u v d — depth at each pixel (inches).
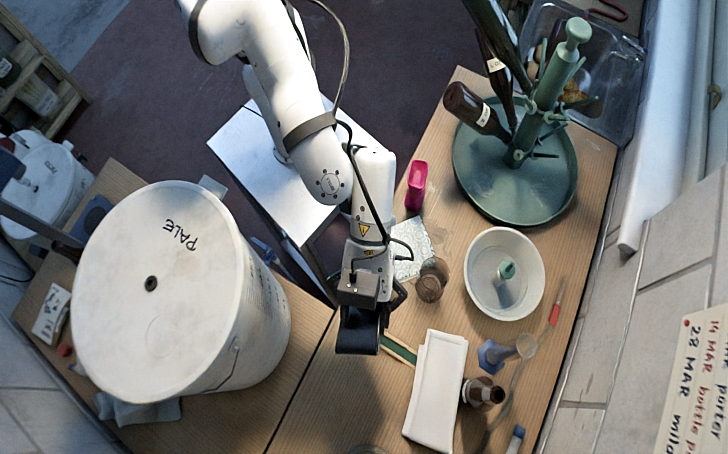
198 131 89.62
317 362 36.16
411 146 84.45
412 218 39.88
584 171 41.20
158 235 24.00
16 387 30.64
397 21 97.69
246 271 23.76
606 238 37.95
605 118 43.48
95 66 101.08
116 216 24.71
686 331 19.43
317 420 34.40
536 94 32.04
